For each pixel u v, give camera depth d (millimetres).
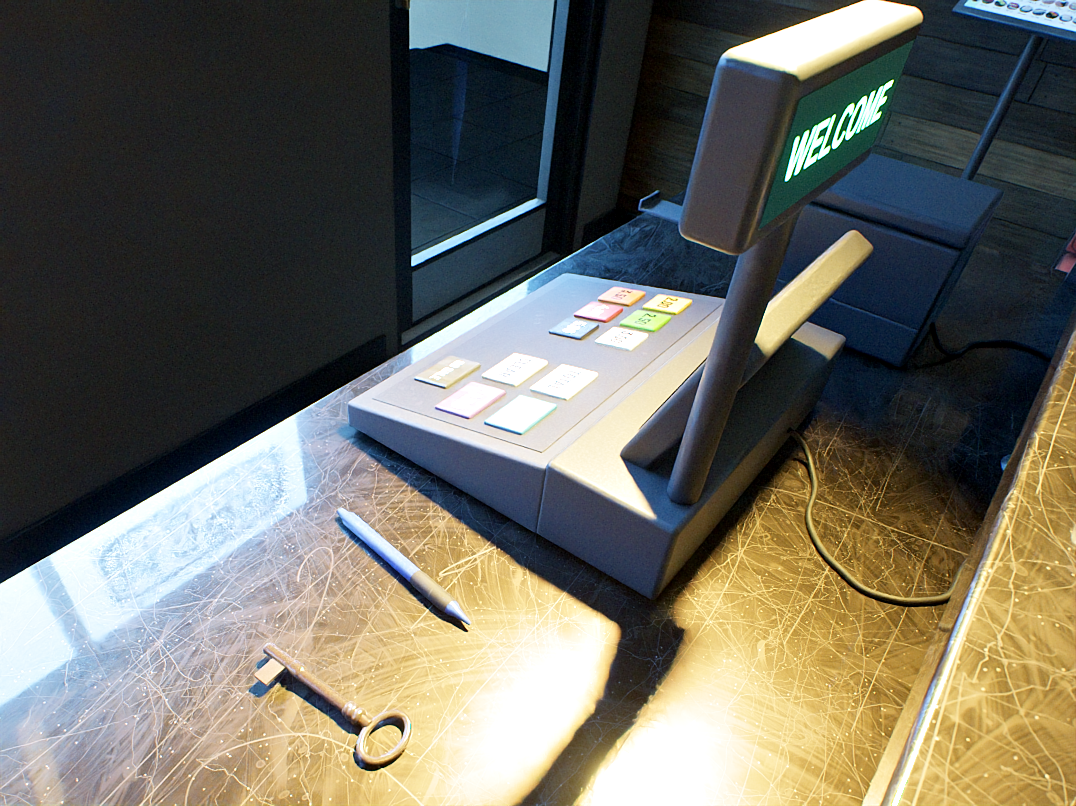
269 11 1497
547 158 2645
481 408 588
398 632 497
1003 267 983
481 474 565
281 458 610
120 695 449
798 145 295
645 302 730
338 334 2102
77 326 1488
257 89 1556
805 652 511
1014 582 289
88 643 473
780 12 2368
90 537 535
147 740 430
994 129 2002
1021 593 285
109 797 406
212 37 1431
